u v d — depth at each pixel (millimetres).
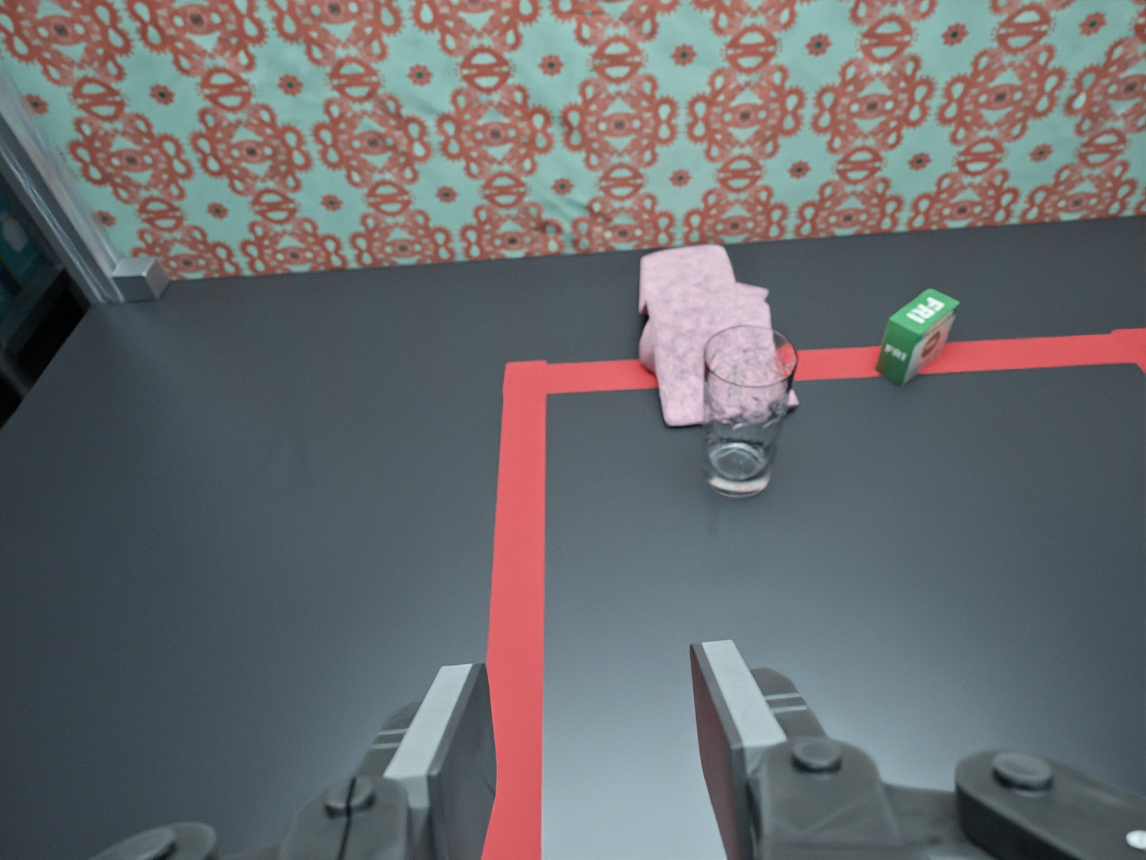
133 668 525
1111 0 669
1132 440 608
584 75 708
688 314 677
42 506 636
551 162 771
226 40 679
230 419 696
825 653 499
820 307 754
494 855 427
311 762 471
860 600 524
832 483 597
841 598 526
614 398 682
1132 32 689
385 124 738
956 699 472
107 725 497
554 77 709
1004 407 642
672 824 432
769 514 580
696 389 657
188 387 732
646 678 495
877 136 757
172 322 810
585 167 776
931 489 587
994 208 820
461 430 666
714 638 511
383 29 675
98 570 586
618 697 487
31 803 465
